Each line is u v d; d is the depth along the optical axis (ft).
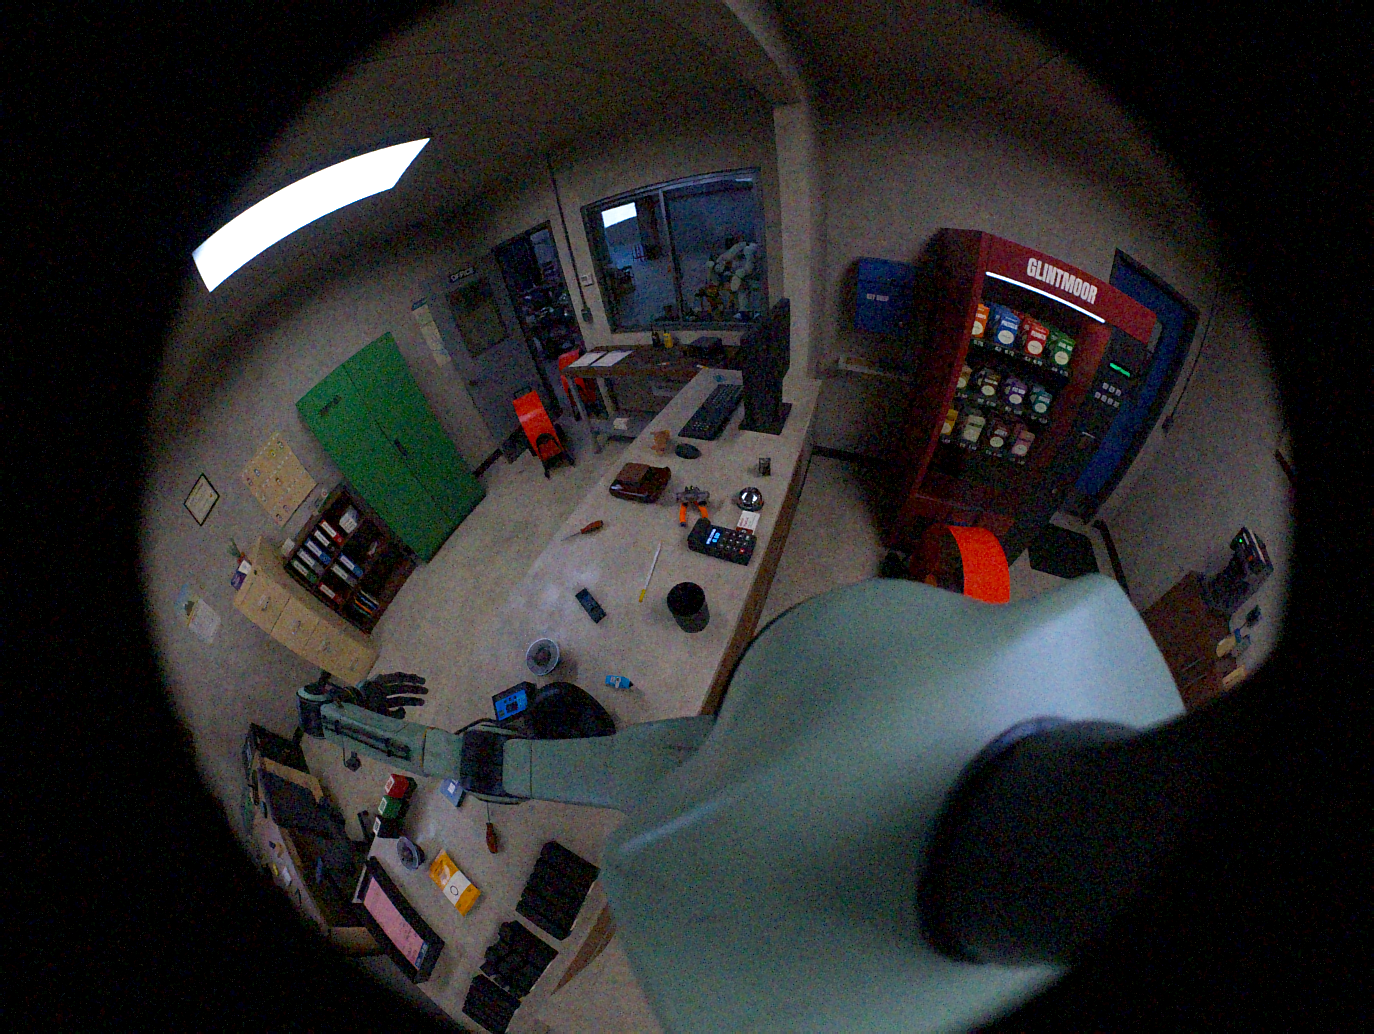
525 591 2.808
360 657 4.898
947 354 3.724
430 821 1.270
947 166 2.726
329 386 3.837
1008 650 0.207
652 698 2.102
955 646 0.231
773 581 6.356
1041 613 0.222
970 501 5.743
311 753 3.000
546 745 0.814
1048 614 0.217
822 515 7.332
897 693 0.214
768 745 0.226
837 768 0.181
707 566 2.824
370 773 3.348
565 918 0.889
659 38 1.215
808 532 7.058
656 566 2.877
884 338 5.780
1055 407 3.411
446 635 5.990
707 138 3.799
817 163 3.107
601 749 0.749
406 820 1.202
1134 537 4.061
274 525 3.440
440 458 7.376
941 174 2.900
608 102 2.816
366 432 5.100
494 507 8.857
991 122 1.589
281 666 3.216
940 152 2.581
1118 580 4.438
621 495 3.429
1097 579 0.224
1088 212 1.664
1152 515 3.440
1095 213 1.565
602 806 0.642
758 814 0.166
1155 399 2.852
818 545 6.798
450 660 5.559
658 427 4.395
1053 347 3.030
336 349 4.271
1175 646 1.597
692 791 0.201
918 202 3.510
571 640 2.449
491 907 0.872
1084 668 0.167
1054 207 2.097
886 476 7.954
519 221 6.061
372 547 6.298
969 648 0.223
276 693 2.792
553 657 2.207
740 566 2.788
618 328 8.303
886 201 3.761
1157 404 2.822
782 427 4.044
